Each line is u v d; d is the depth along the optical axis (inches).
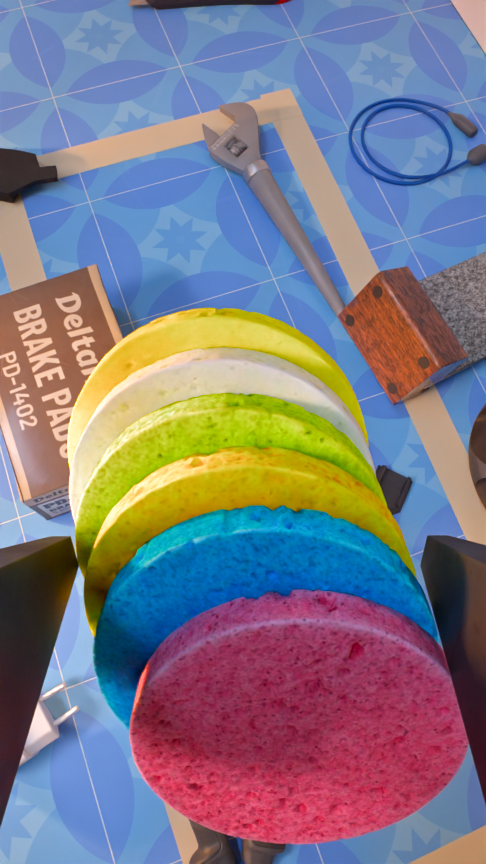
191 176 22.56
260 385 5.66
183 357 5.75
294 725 5.35
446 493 19.29
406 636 4.97
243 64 24.33
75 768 16.52
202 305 20.95
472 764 16.95
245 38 24.77
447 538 5.60
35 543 5.45
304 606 4.94
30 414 16.83
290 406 5.62
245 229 21.95
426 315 18.43
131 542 5.49
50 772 16.46
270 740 5.45
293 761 5.57
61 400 16.99
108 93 23.60
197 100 23.67
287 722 5.33
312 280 21.43
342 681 5.09
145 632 5.43
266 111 23.62
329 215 22.27
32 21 24.61
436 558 5.51
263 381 5.65
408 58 24.82
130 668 5.67
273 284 21.31
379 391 20.26
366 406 20.08
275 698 5.20
